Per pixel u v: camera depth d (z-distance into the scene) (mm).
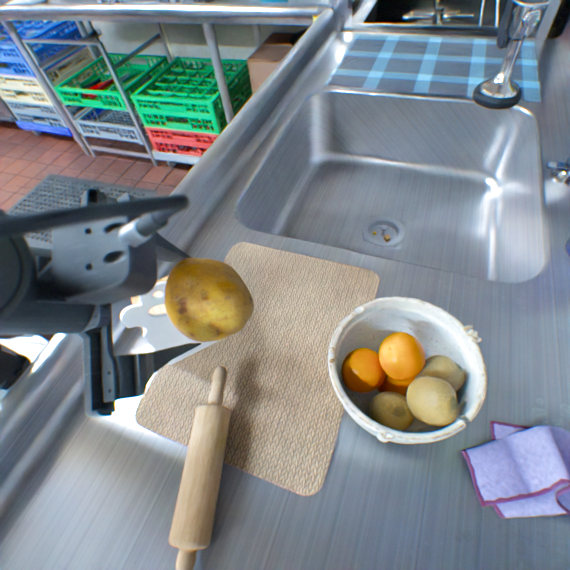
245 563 353
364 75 965
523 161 788
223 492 393
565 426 399
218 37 2173
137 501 396
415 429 384
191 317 288
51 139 2678
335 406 435
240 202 706
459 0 1490
